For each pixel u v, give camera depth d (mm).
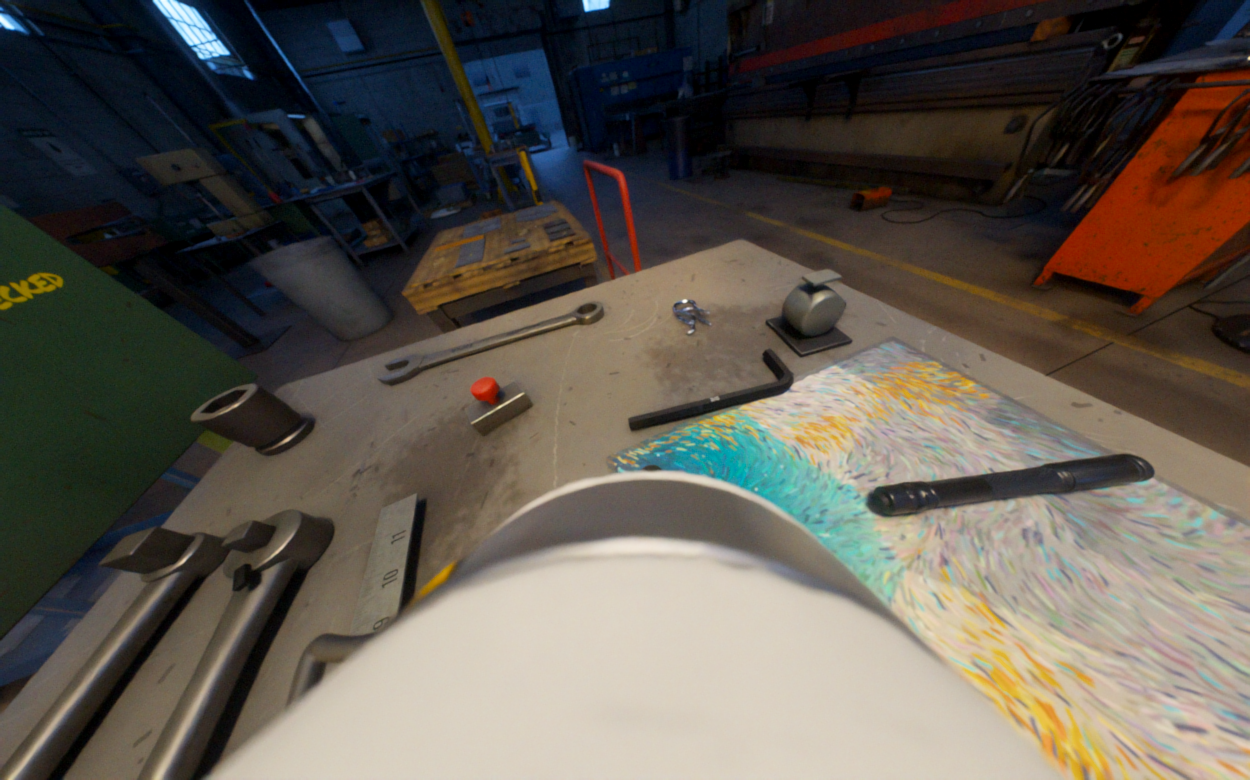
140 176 5188
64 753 146
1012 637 128
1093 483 153
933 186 2766
